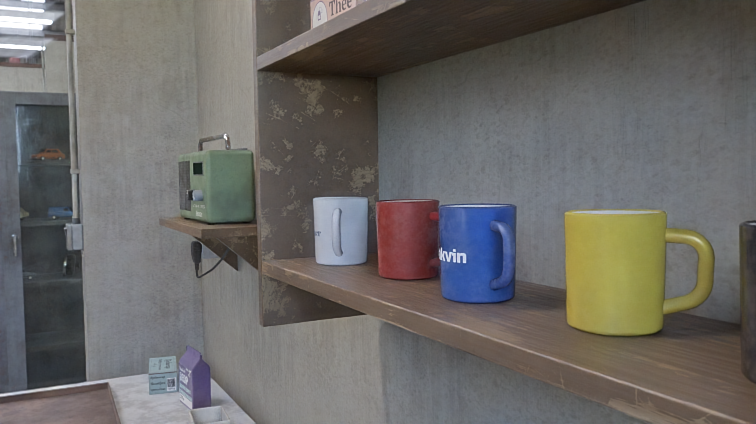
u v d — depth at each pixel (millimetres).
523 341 512
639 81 643
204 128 2139
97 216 2092
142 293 2161
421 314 619
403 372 1068
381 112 1100
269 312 1034
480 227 652
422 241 810
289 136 1037
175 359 2033
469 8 648
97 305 2102
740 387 396
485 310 629
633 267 514
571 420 741
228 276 1955
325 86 1061
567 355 471
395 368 1090
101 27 2076
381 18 684
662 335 524
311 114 1052
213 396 1874
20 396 1853
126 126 2120
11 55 17459
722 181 571
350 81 1080
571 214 539
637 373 427
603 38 681
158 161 2168
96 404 1813
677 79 606
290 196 1042
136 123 2133
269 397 1665
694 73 591
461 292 662
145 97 2142
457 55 905
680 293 612
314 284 841
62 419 1704
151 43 2144
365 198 967
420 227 808
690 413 370
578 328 539
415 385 1036
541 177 769
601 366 443
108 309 2117
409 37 782
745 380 409
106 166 2098
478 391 892
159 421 1688
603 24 680
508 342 510
